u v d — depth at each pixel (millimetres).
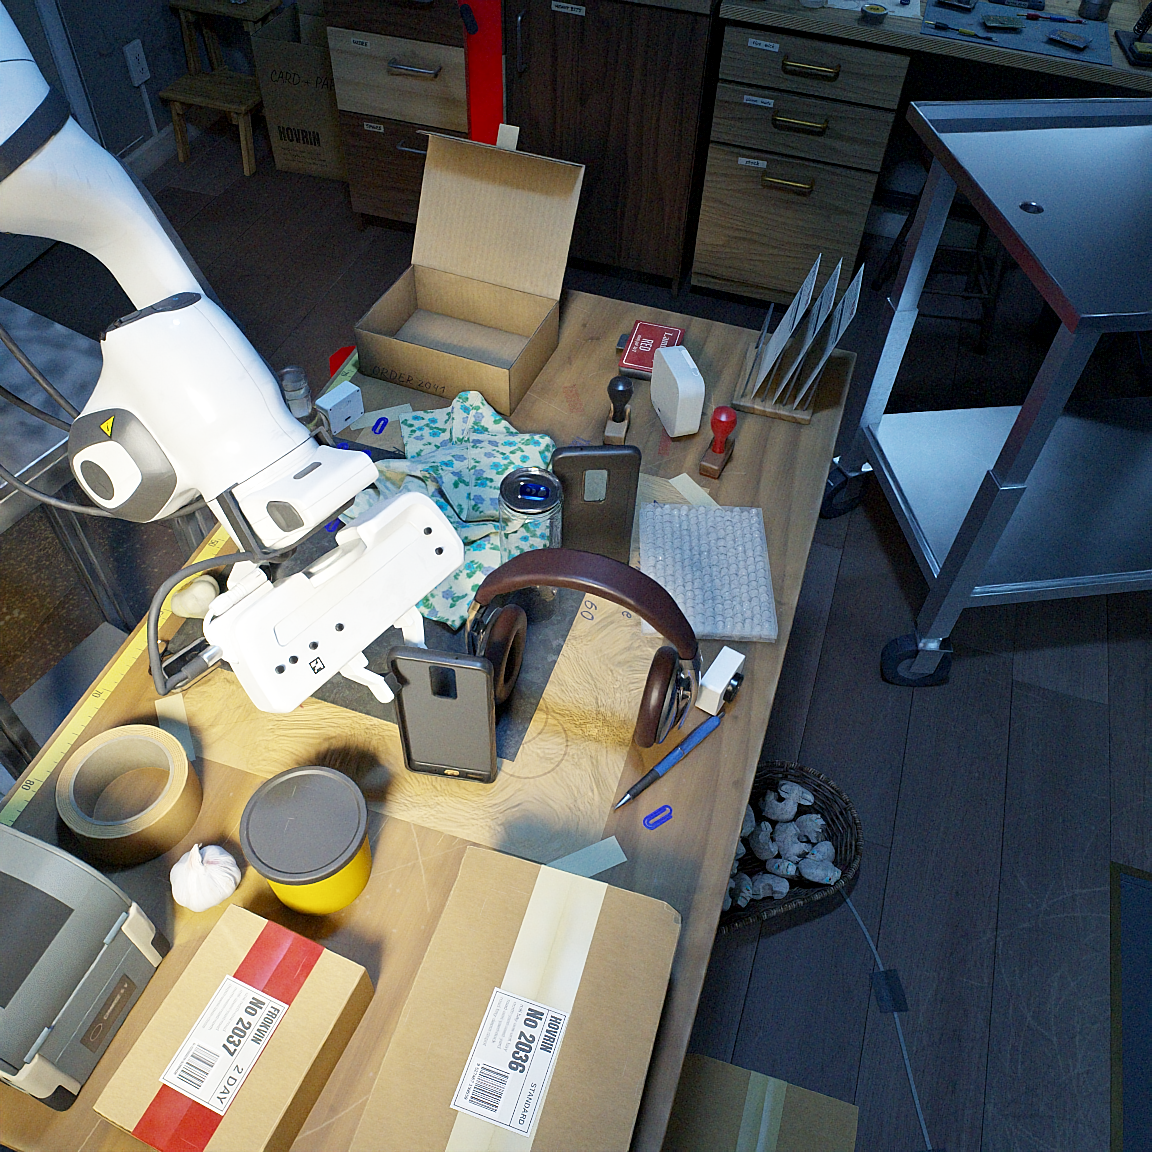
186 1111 632
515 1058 615
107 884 658
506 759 870
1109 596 2146
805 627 2067
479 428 1128
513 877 693
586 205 2663
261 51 2927
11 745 1205
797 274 2611
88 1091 689
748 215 2535
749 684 930
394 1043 619
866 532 2248
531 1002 637
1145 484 1964
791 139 2358
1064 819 1797
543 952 659
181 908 776
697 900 794
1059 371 1374
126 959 694
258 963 694
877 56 2163
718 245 2624
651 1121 689
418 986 643
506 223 1188
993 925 1666
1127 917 1680
